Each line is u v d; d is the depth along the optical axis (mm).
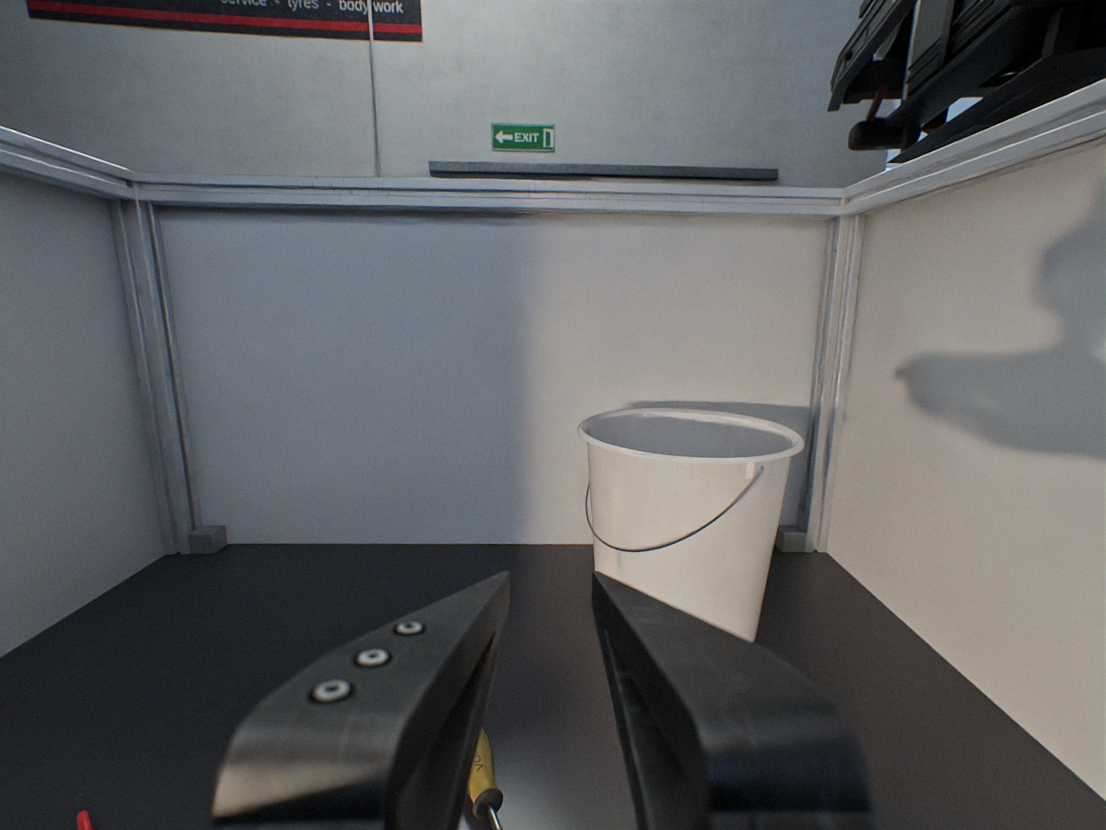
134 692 572
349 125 3247
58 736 518
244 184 767
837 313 832
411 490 910
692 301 861
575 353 872
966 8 1460
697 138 3324
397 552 897
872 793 462
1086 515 475
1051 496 507
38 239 668
